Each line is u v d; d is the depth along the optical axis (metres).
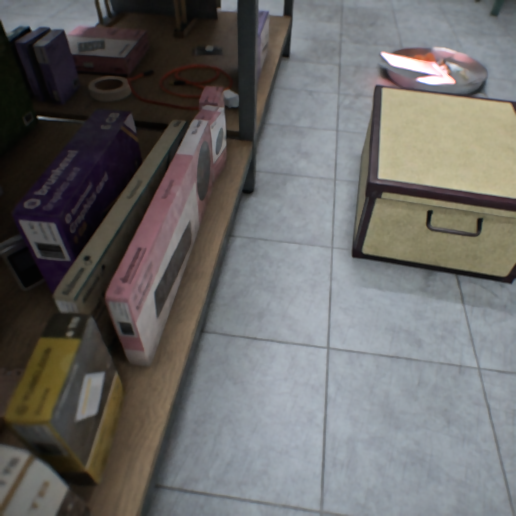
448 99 1.163
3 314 0.679
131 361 0.616
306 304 0.934
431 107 1.126
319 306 0.931
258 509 0.651
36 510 0.372
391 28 2.261
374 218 0.946
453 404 0.783
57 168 0.638
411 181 0.884
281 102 1.610
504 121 1.085
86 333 0.449
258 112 1.187
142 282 0.550
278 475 0.686
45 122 1.106
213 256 0.787
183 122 0.813
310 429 0.741
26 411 0.383
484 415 0.770
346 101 1.636
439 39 2.168
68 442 0.418
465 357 0.854
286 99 1.629
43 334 0.440
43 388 0.398
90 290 0.538
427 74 1.747
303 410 0.764
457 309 0.940
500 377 0.825
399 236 0.968
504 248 0.932
